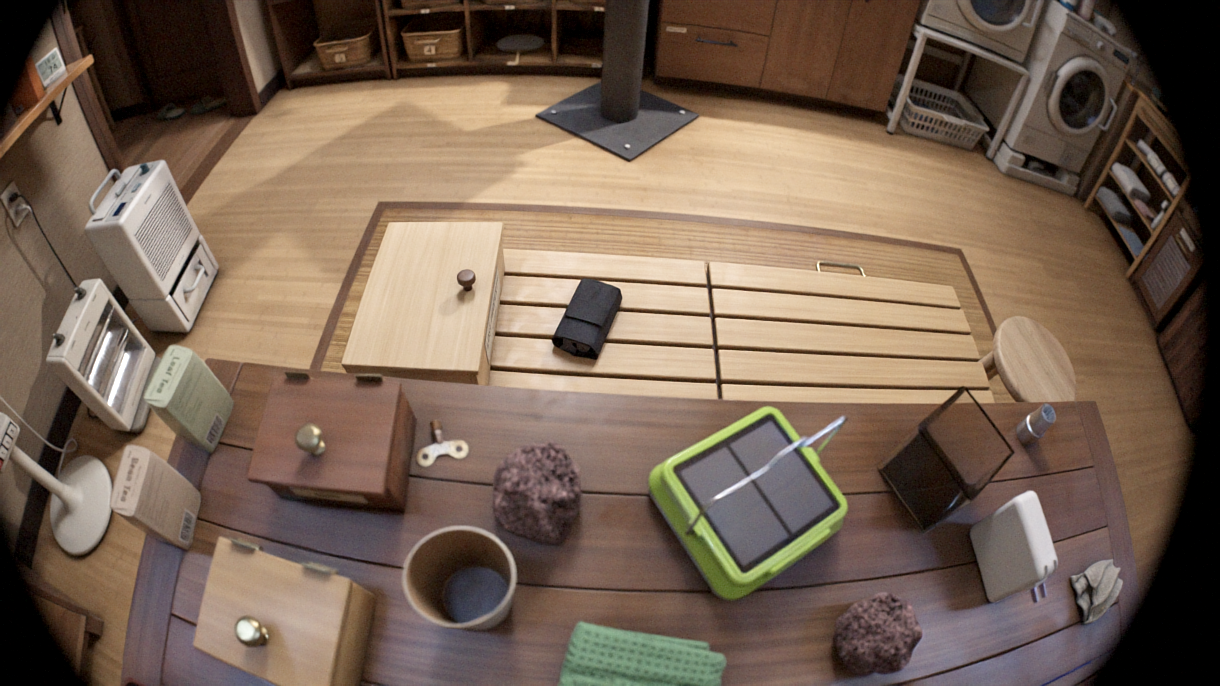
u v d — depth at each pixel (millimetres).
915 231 1752
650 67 2360
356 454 373
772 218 1736
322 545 383
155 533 320
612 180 1816
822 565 386
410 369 722
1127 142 1605
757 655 343
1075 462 426
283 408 391
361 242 1616
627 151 1901
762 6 1843
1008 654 313
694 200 1769
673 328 905
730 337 897
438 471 430
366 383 410
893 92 2322
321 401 398
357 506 403
